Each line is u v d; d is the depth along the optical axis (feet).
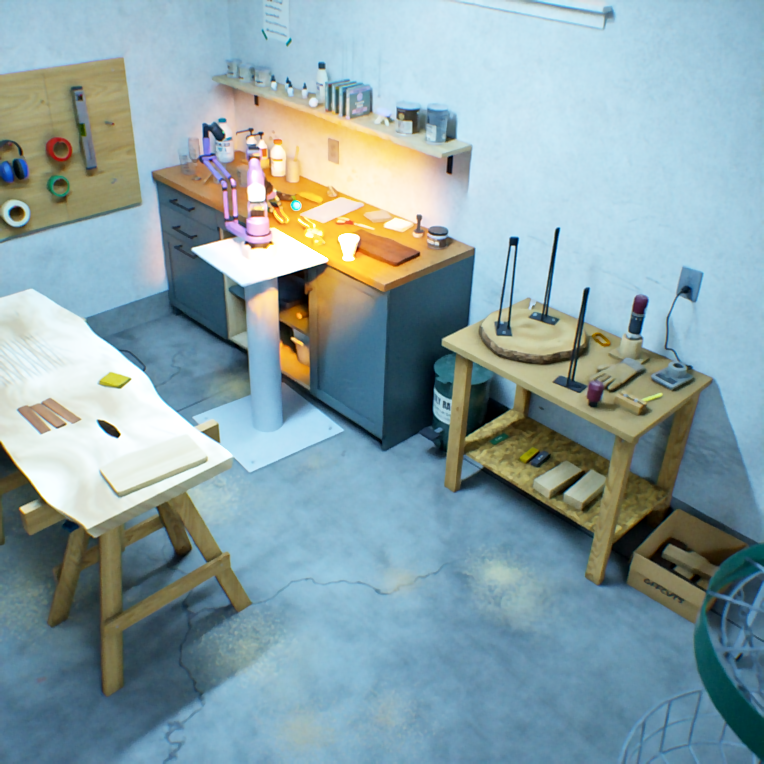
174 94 14.871
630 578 10.961
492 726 9.198
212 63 15.152
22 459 8.754
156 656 9.821
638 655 10.072
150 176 15.194
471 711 9.347
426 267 12.077
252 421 13.713
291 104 13.579
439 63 11.969
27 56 12.873
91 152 13.909
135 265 15.729
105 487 8.441
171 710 9.228
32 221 13.881
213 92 15.407
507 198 11.962
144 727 9.043
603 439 12.285
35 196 13.746
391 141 12.267
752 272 9.776
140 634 10.080
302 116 14.524
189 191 14.355
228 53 15.298
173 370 14.997
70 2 12.996
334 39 13.300
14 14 12.503
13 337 10.776
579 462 12.013
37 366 10.234
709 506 11.375
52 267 14.570
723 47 9.108
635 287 10.977
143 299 16.154
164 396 14.304
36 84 13.038
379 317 12.015
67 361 10.354
